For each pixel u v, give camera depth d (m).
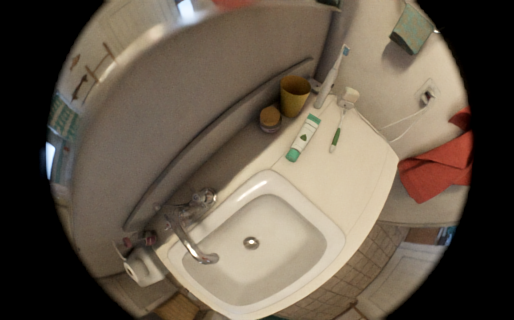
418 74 0.105
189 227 0.262
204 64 0.154
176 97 0.159
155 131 0.164
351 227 0.236
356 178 0.286
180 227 0.166
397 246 0.562
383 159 0.295
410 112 0.216
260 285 0.235
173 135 0.204
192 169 0.298
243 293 0.210
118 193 0.135
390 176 0.270
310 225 0.278
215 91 0.214
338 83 0.453
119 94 0.076
